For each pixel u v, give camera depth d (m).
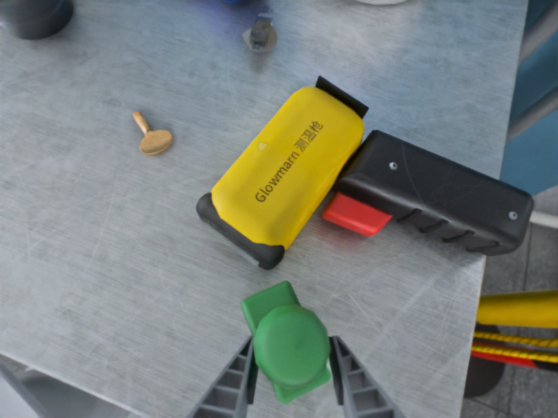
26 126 0.217
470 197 0.179
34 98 0.224
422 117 0.232
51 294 0.185
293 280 0.193
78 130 0.218
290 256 0.197
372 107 0.232
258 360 0.120
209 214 0.166
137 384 0.173
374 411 0.099
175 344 0.180
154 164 0.212
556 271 1.065
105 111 0.223
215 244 0.198
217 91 0.232
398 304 0.191
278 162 0.171
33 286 0.186
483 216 0.177
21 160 0.210
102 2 0.253
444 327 0.188
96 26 0.245
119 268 0.191
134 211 0.202
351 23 0.256
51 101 0.224
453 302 0.192
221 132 0.222
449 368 0.181
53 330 0.180
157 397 0.171
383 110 0.232
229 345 0.181
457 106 0.236
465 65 0.247
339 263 0.197
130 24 0.247
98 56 0.237
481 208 0.178
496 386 0.942
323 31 0.252
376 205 0.191
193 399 0.172
